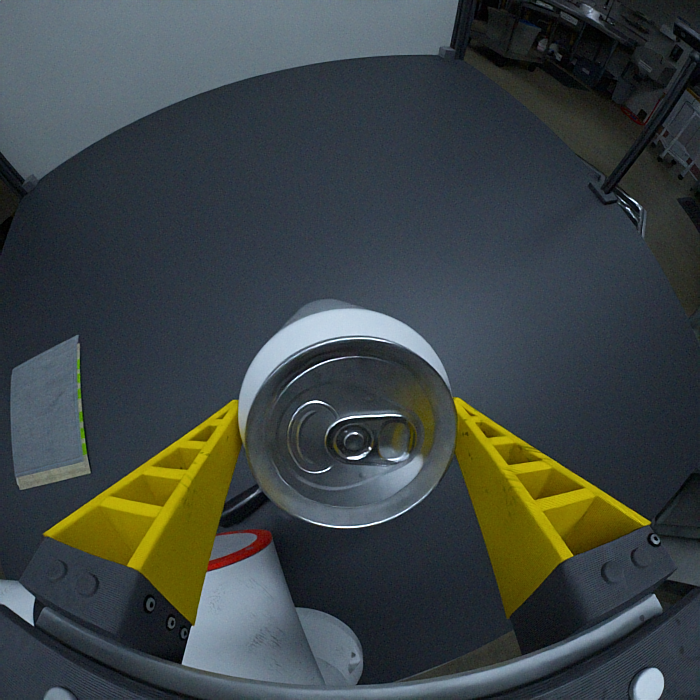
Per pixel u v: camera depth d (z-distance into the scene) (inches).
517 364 15.12
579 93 85.20
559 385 14.71
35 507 12.18
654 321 15.99
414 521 12.82
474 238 17.66
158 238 17.99
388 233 17.70
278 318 15.99
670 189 66.96
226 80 24.70
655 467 12.85
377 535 12.64
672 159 73.25
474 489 2.91
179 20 15.95
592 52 85.65
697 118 63.40
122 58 16.69
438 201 18.62
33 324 16.21
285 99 23.25
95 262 17.63
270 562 6.89
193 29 17.57
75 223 19.16
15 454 13.01
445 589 11.68
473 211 18.40
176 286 16.74
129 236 18.21
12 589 3.59
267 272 16.89
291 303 16.25
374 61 26.42
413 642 10.77
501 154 20.65
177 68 20.91
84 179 21.16
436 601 11.49
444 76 25.42
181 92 23.74
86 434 13.90
